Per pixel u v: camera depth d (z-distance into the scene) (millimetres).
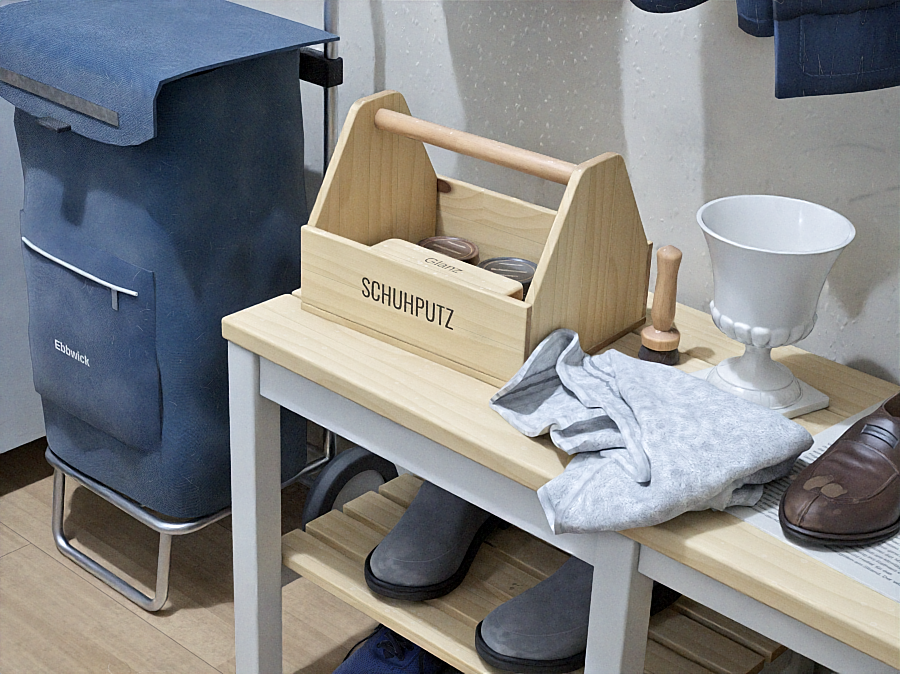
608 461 1244
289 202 1706
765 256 1283
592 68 1586
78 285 1704
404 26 1743
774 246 1391
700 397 1283
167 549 1796
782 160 1469
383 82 1792
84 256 1688
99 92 1567
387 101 1523
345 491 1893
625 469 1229
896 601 1134
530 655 1455
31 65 1634
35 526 1992
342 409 1441
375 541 1657
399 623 1533
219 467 1756
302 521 1881
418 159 1589
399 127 1498
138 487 1781
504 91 1673
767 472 1255
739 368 1384
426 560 1558
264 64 1631
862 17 1177
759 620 1181
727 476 1203
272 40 1635
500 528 1688
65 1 1735
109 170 1631
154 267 1633
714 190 1530
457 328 1409
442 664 1714
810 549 1186
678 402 1277
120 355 1690
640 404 1261
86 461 1837
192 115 1579
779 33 1171
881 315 1447
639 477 1216
